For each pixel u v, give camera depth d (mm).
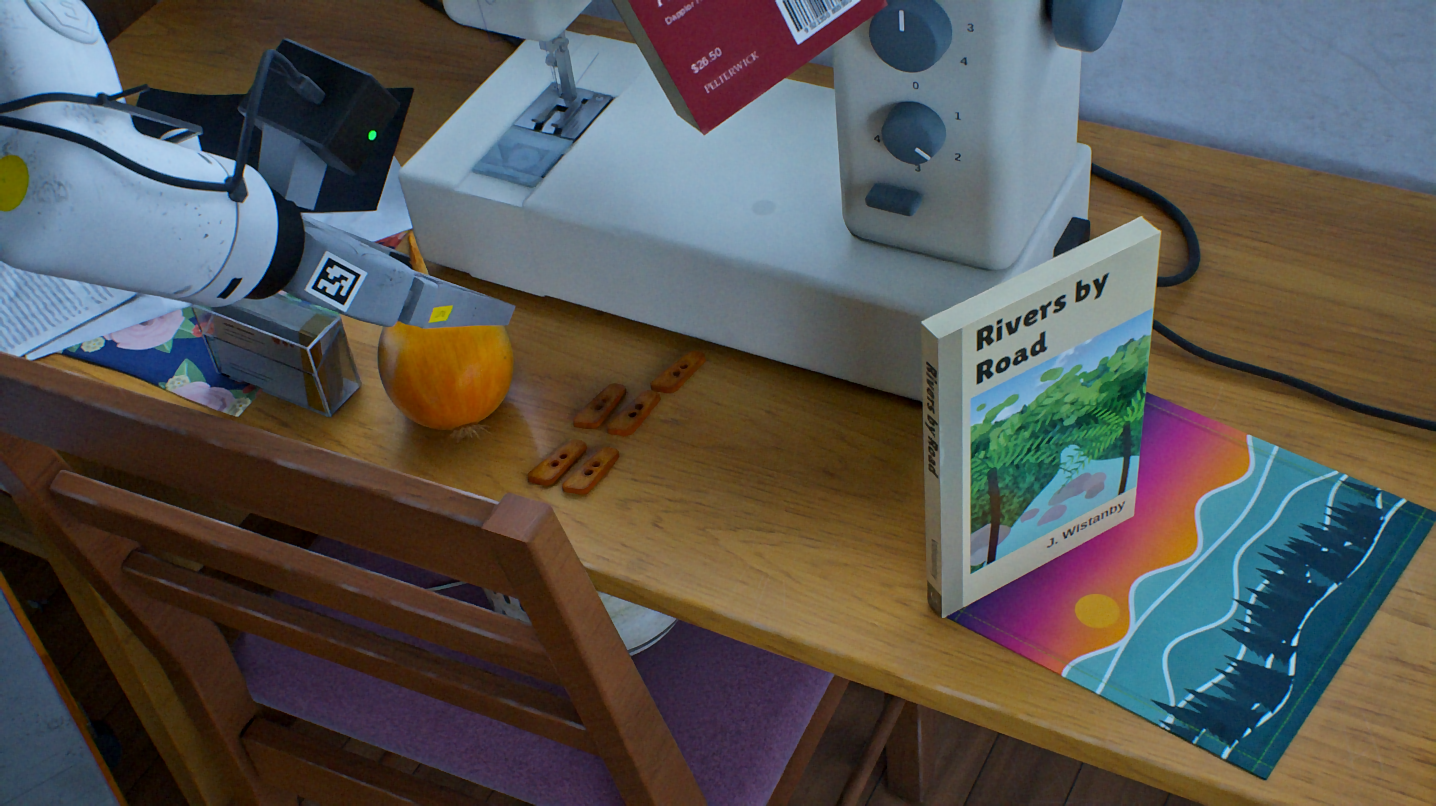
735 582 1024
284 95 953
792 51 899
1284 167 1232
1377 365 1095
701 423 1114
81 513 1157
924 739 1709
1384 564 989
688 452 1098
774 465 1084
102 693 1960
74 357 1212
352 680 1373
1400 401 1073
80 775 1052
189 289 904
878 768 1803
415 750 1343
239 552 1091
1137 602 986
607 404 1126
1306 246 1175
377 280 959
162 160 868
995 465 930
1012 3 928
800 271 1074
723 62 886
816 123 1174
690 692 1333
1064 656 966
